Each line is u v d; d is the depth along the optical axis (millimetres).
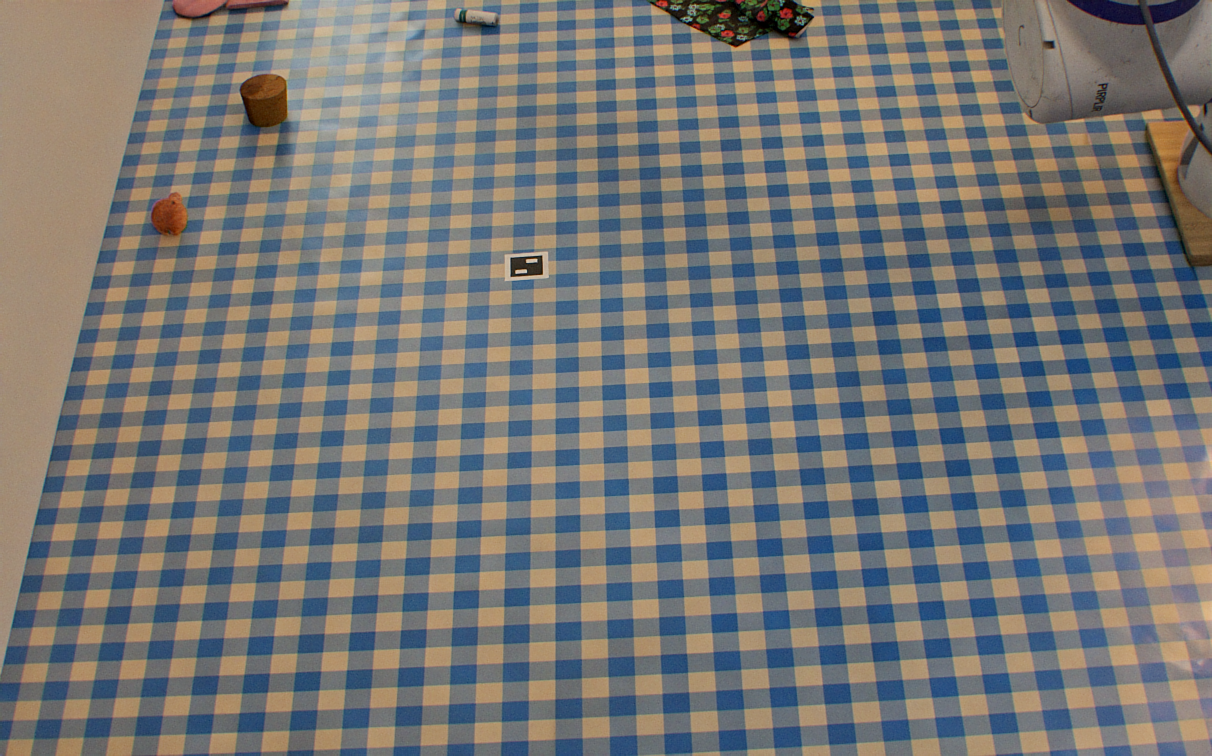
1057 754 1806
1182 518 1995
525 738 1853
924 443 2088
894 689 1869
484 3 2698
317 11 2708
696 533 2018
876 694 1867
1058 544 1981
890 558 1982
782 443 2099
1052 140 2429
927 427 2104
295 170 2465
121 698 1907
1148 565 1955
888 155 2424
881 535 2003
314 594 1988
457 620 1956
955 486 2043
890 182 2388
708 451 2096
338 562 2016
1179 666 1867
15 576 1997
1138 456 2058
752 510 2036
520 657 1920
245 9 2723
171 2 2748
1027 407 2116
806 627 1927
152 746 1865
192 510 2075
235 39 2674
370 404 2171
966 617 1924
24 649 1955
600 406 2151
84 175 2325
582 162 2444
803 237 2326
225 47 2662
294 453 2126
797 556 1990
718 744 1837
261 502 2079
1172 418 2093
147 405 2189
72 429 2168
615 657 1914
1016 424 2100
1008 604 1932
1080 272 2260
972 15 2622
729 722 1854
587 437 2120
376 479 2093
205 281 2328
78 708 1900
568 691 1889
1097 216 2326
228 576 2010
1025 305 2226
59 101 2235
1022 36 2180
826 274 2279
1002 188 2370
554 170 2436
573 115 2511
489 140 2485
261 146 2503
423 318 2263
